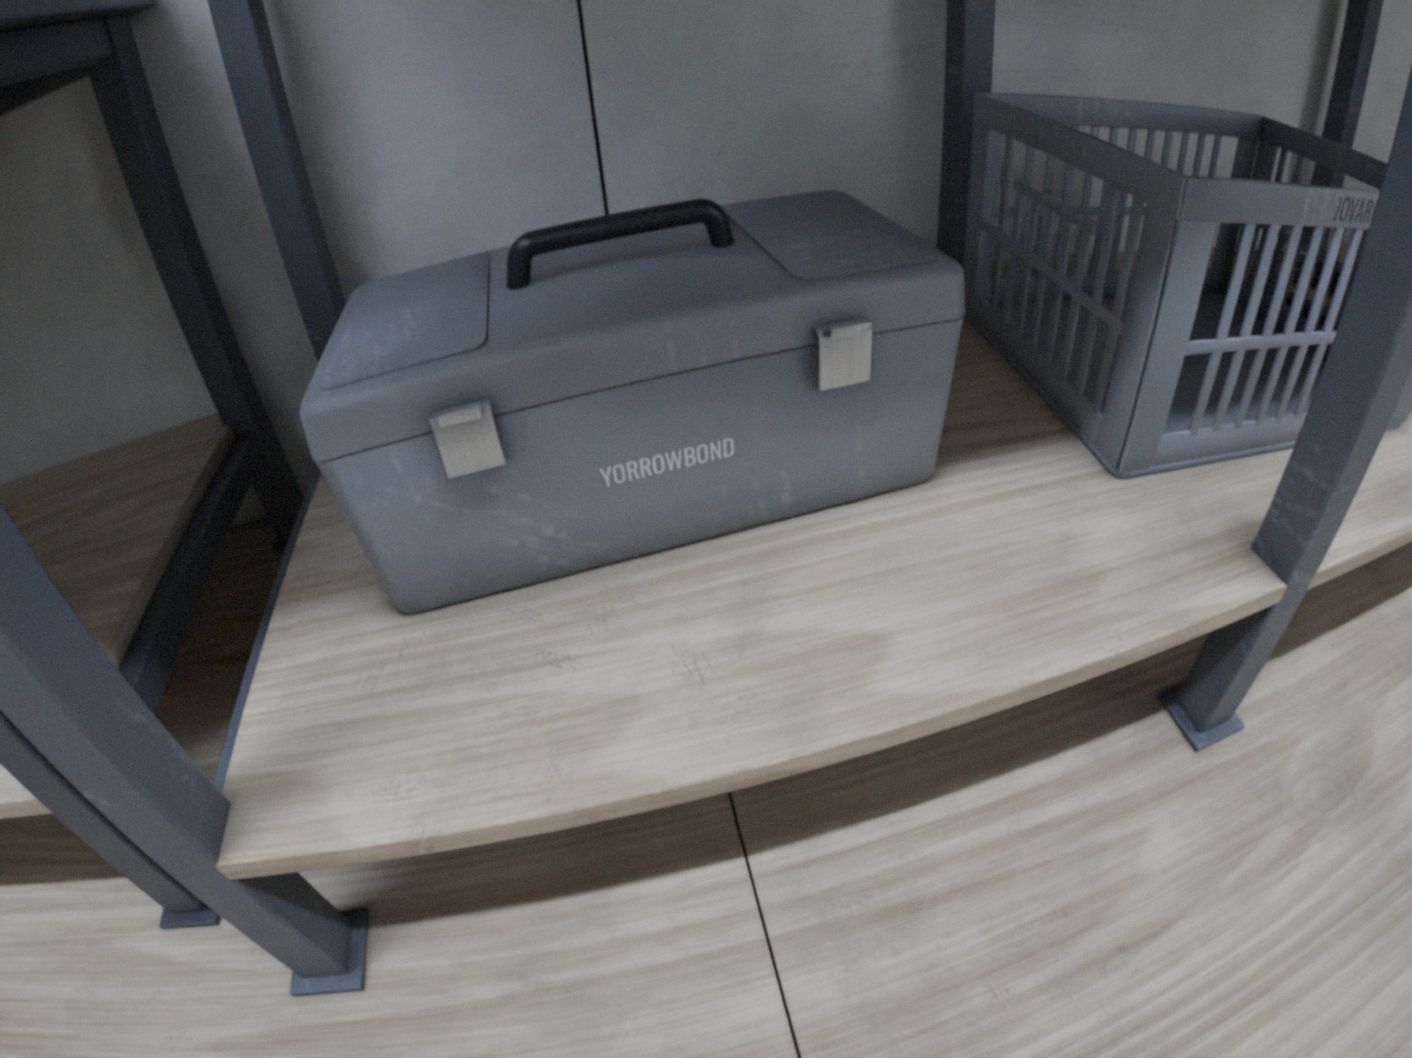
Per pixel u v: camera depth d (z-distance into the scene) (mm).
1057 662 374
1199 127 609
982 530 462
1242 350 432
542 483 410
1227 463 494
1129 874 430
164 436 690
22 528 582
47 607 229
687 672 395
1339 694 503
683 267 427
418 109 621
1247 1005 343
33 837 486
